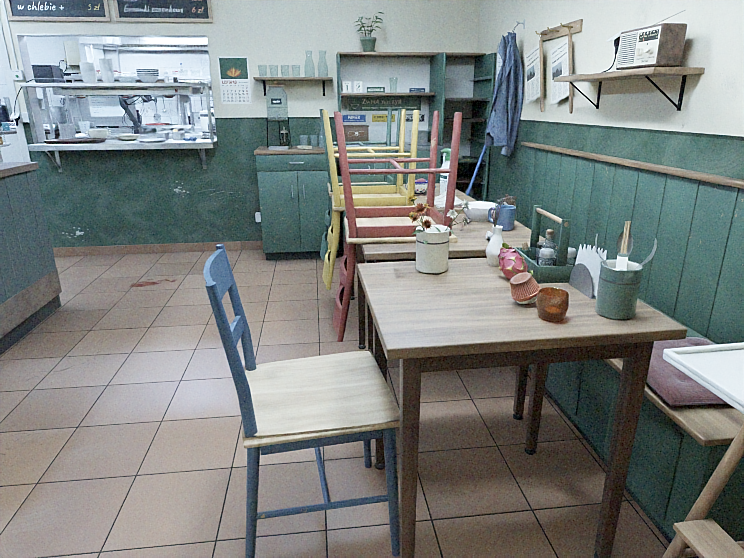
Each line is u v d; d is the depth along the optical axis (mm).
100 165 4237
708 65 1825
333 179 2419
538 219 1625
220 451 1937
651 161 2157
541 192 3123
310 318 3133
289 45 4123
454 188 1853
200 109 8449
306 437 1286
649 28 1889
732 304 1713
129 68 8131
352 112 4326
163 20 3941
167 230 4471
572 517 1621
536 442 1896
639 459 1585
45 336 2902
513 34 3354
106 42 5993
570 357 1216
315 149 4018
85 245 4427
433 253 1530
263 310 3255
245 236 4570
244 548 1513
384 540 1539
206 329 2984
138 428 2075
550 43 3012
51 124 4273
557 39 2925
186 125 6332
